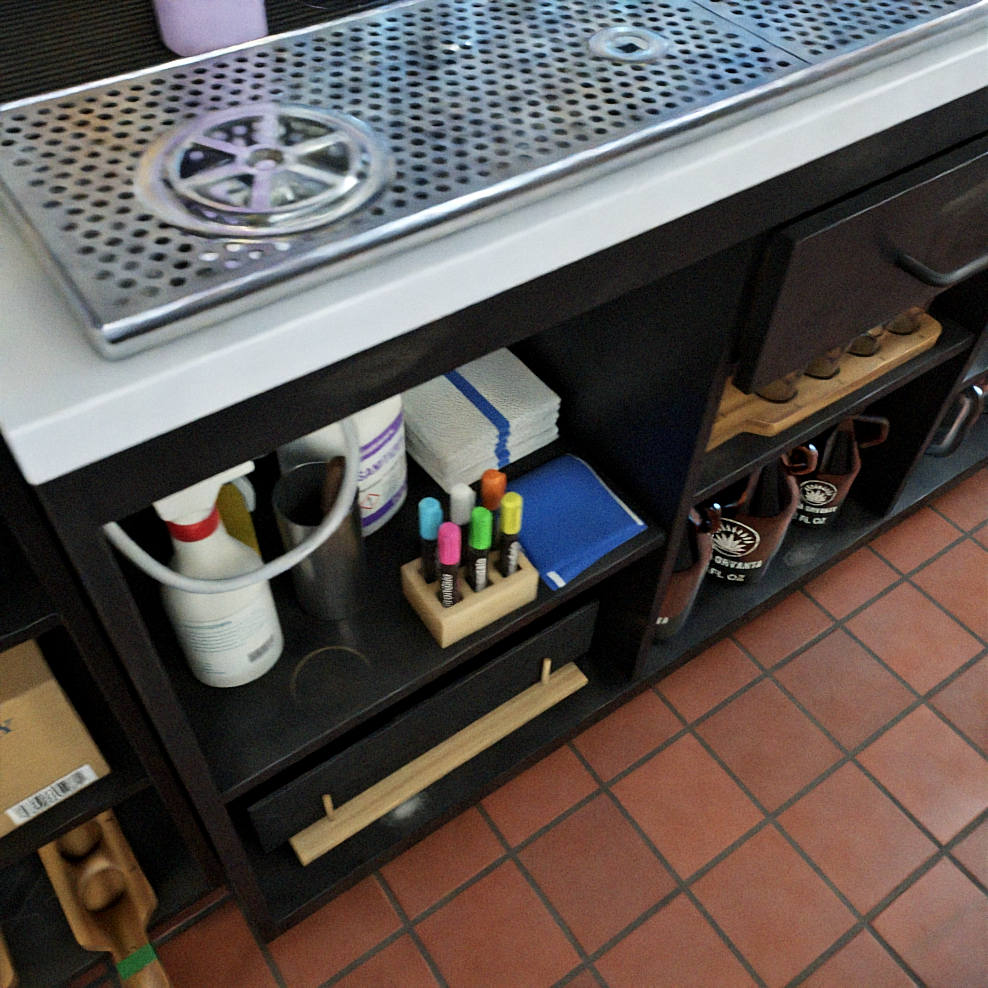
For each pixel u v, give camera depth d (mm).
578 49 623
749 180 614
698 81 601
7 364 444
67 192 503
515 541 866
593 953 1140
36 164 519
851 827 1247
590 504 1003
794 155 625
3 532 725
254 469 1135
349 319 488
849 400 1073
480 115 566
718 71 607
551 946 1144
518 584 896
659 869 1205
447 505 1012
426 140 546
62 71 613
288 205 492
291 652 891
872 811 1262
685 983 1122
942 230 833
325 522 749
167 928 1148
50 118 550
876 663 1407
